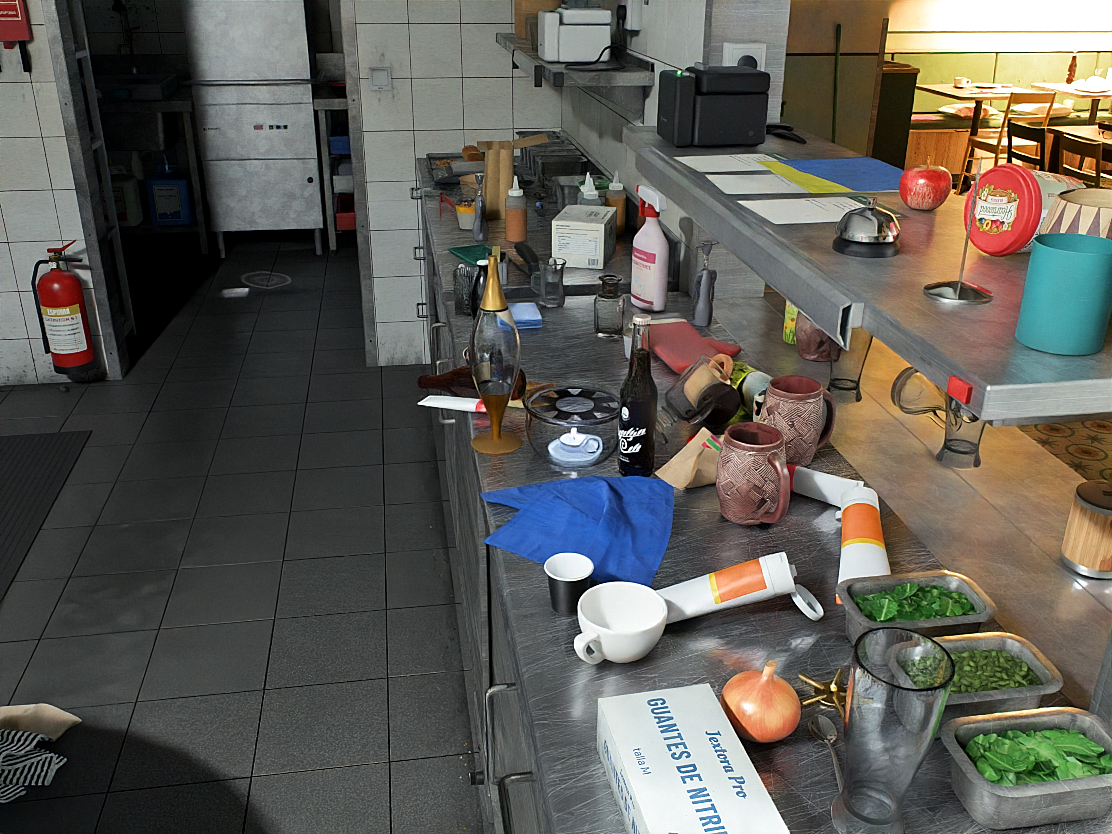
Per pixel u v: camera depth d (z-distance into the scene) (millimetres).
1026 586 1369
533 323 2281
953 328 1069
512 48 3538
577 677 1191
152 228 5948
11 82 3863
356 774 2298
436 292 3708
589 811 1006
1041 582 1378
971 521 1525
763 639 1259
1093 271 962
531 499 1541
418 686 2574
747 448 1452
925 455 1724
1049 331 996
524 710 1152
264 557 3114
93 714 2472
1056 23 8354
